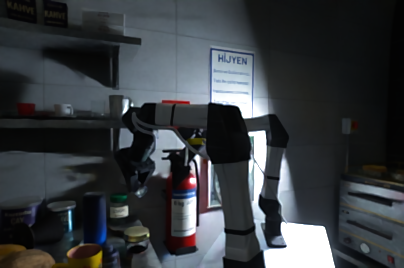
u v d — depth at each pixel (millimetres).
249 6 1481
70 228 1029
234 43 1451
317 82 1712
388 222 1394
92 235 812
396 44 1982
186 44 1335
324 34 1726
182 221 1181
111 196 1112
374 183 1494
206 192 1409
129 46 1011
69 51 1079
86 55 1148
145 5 1245
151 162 763
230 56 1436
